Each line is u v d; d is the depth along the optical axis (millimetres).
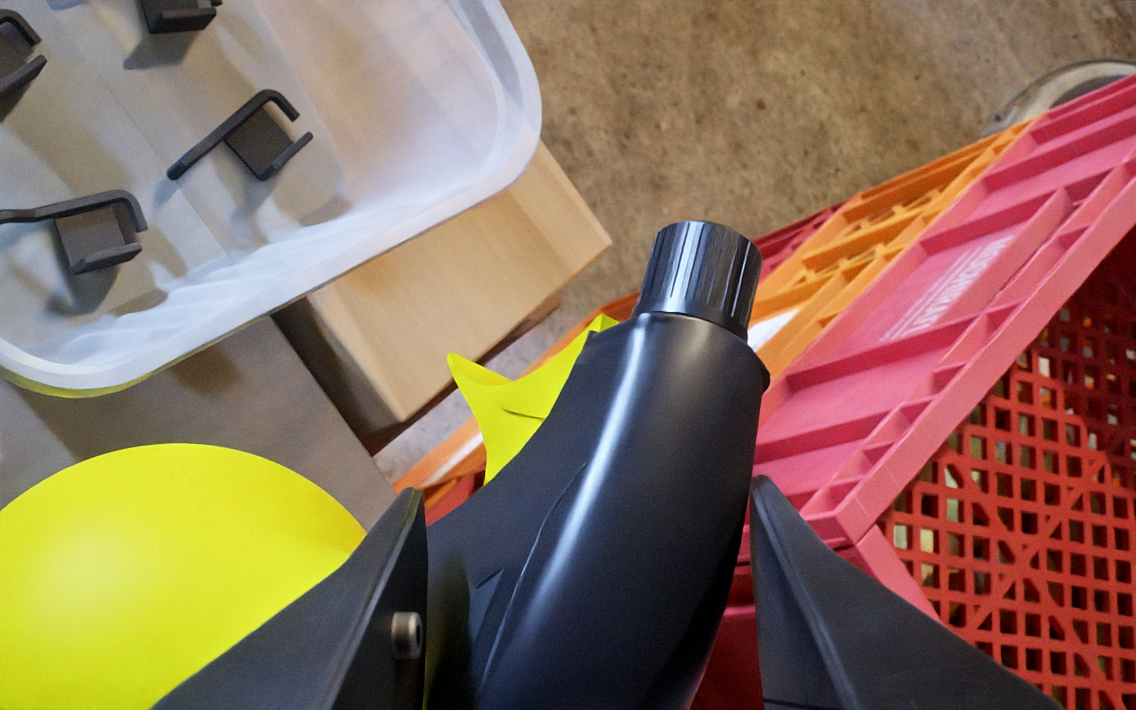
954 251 763
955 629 747
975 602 757
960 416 564
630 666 205
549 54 1278
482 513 230
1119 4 1683
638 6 1337
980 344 610
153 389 466
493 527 225
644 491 208
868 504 533
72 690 317
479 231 537
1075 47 1630
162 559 321
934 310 697
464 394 268
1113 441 832
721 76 1369
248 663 175
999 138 872
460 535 233
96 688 314
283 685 169
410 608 212
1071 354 829
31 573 334
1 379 444
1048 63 1602
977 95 1536
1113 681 795
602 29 1311
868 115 1453
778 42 1413
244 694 168
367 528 492
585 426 215
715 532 212
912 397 585
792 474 622
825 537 537
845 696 162
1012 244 680
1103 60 1205
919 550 746
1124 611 942
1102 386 837
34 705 321
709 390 216
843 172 1421
